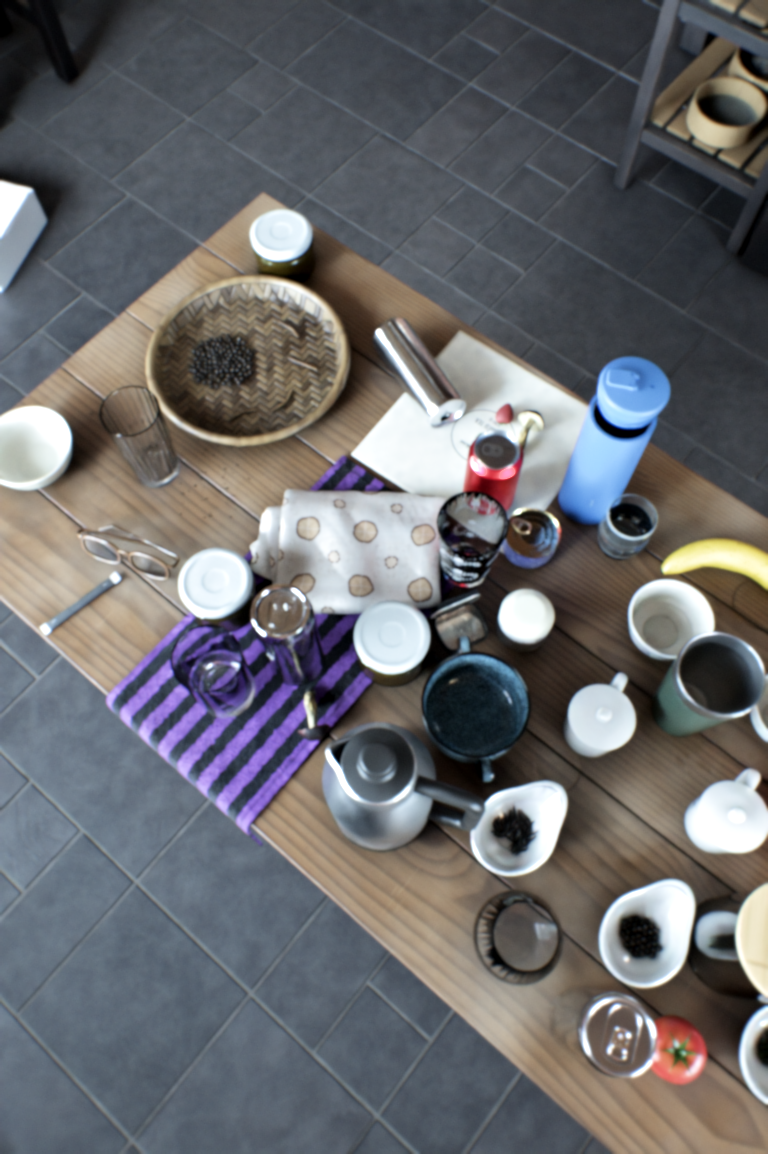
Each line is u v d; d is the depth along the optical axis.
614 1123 0.878
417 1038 1.586
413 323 1.258
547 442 1.179
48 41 2.429
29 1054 1.585
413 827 0.878
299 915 1.668
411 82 2.521
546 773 1.011
